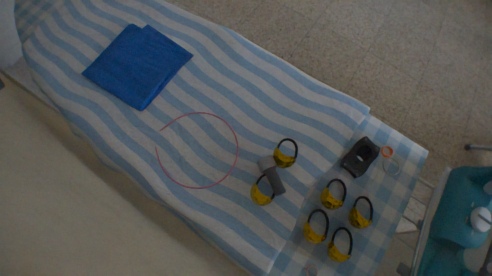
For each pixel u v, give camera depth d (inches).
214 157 18.21
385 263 32.58
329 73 60.99
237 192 17.42
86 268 6.24
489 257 10.91
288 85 20.07
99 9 22.76
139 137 18.65
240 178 17.73
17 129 13.55
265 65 20.67
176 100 19.65
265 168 16.34
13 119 14.87
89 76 19.98
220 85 20.11
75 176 14.30
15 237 5.06
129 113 19.27
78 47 21.33
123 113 19.26
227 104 19.58
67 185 11.61
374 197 17.39
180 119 19.14
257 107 19.51
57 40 21.63
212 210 16.96
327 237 16.54
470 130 56.62
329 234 16.60
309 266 15.82
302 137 18.75
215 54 21.00
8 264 4.11
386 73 61.30
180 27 21.96
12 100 20.61
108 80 19.96
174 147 18.43
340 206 16.42
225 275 17.92
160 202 18.17
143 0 22.84
